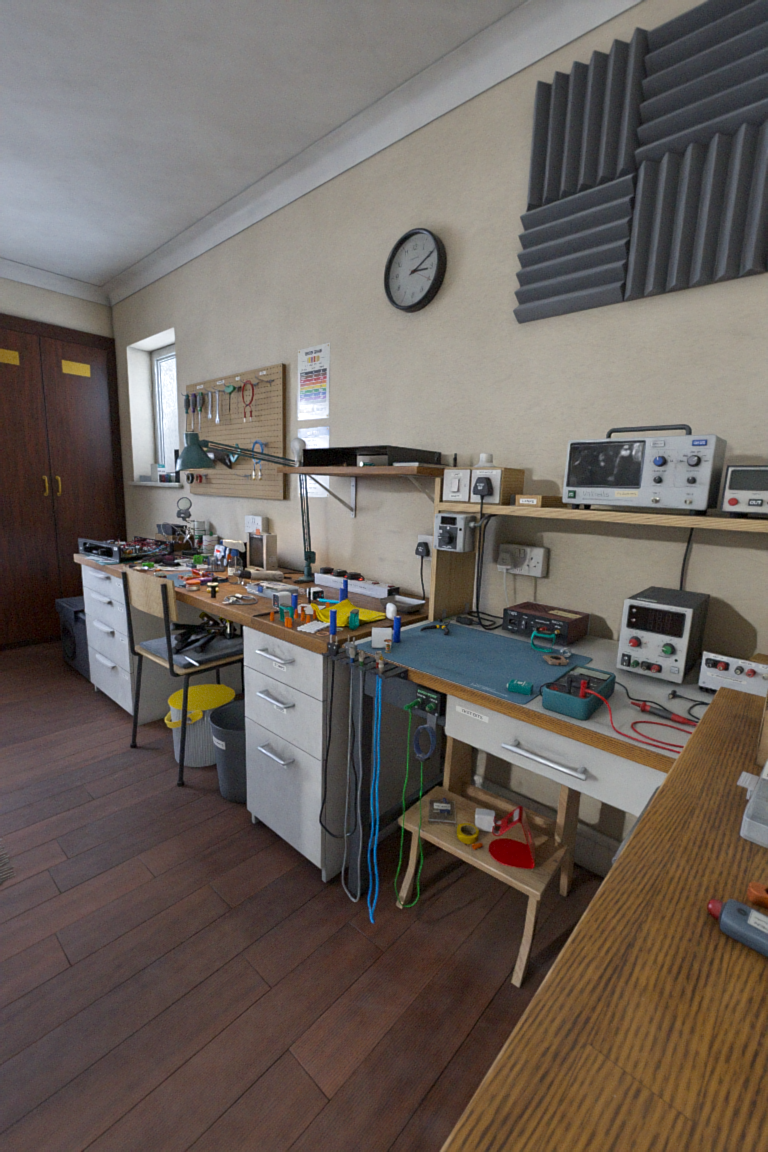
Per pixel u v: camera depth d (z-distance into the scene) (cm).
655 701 96.5
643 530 131.1
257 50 144.2
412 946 123.5
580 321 135.7
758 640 117.0
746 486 94.5
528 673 108.7
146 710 231.4
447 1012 108.0
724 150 108.8
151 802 175.3
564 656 120.0
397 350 179.1
